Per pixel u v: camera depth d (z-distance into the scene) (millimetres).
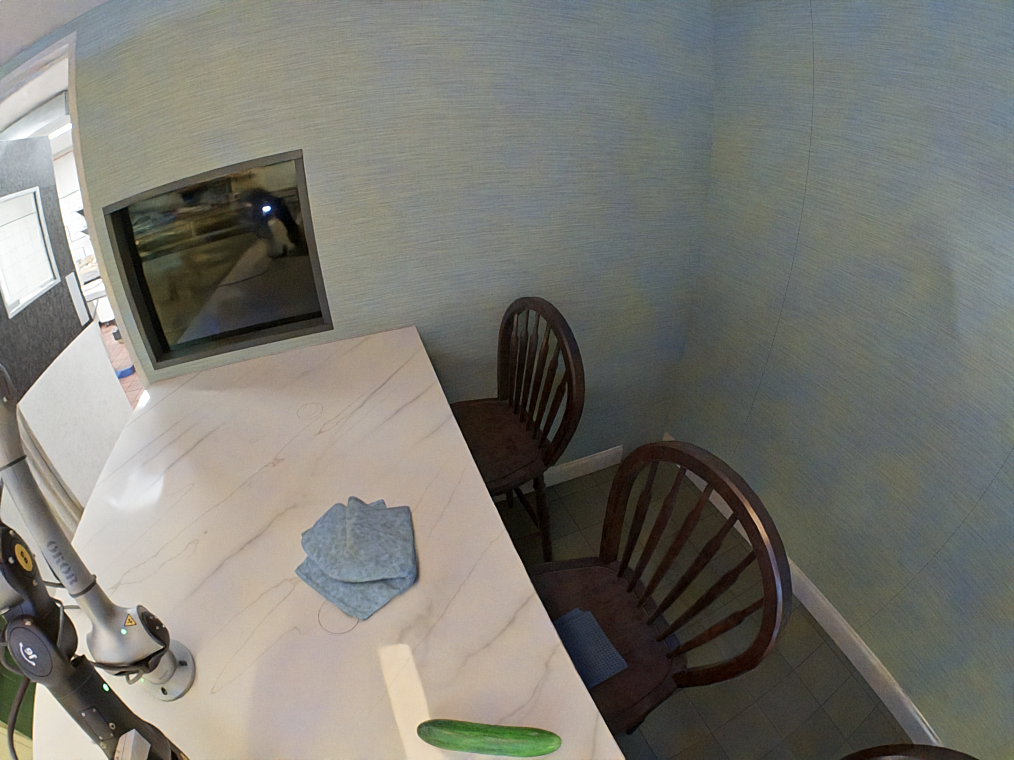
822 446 1111
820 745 651
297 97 841
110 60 551
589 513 1724
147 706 291
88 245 3836
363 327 1224
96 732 126
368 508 635
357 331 1224
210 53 684
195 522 607
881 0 444
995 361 493
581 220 1293
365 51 838
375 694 392
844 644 932
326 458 775
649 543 710
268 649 427
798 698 843
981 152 397
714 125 1251
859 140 746
